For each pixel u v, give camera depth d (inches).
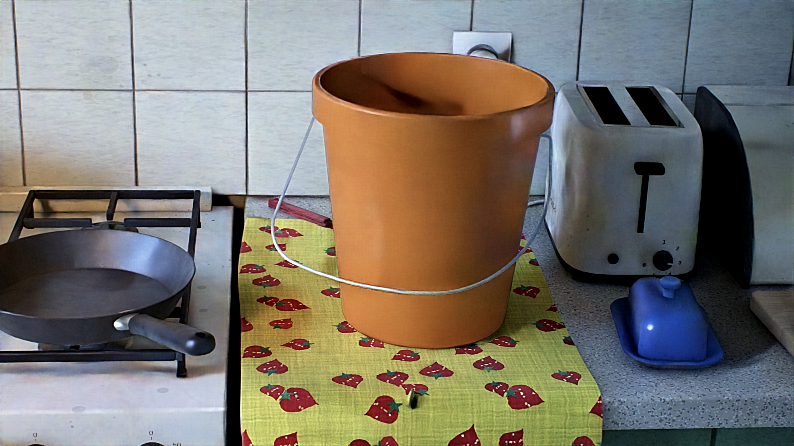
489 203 58.46
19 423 55.80
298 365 59.39
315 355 60.31
